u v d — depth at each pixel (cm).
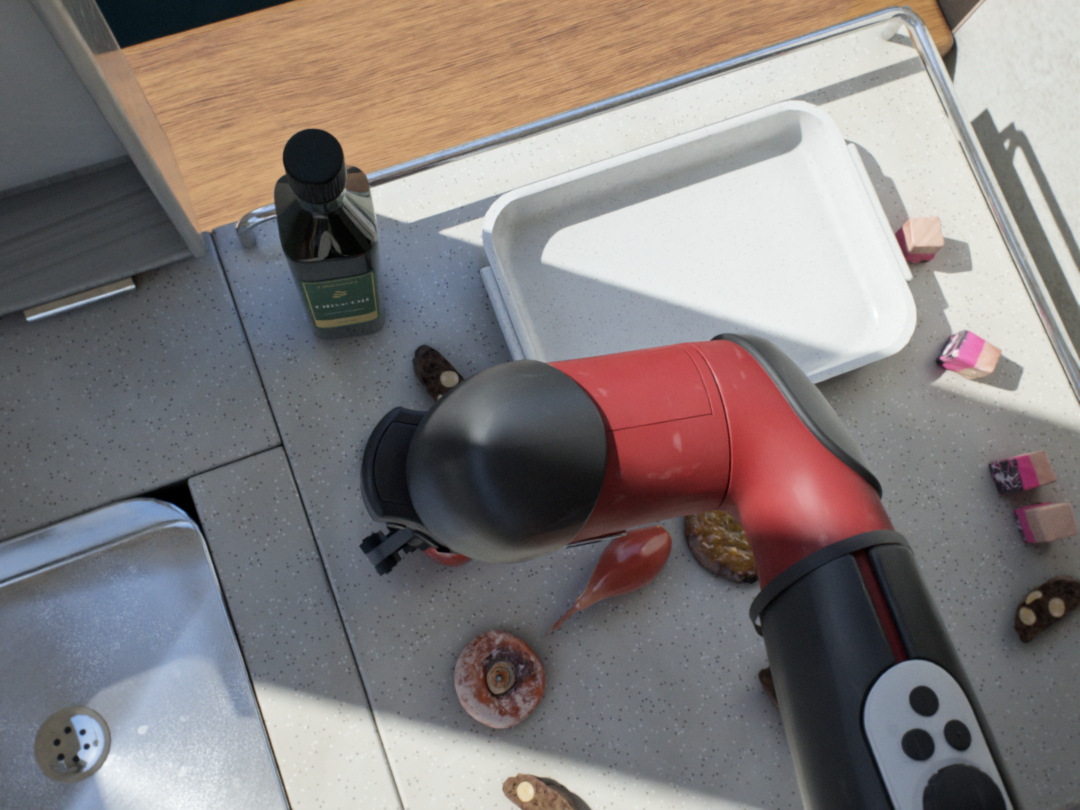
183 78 101.9
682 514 55.6
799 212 93.8
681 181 93.3
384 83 103.7
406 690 83.9
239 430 86.4
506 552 52.6
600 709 85.0
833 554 51.1
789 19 109.1
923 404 92.2
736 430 53.3
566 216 91.7
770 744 85.7
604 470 51.4
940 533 90.2
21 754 94.8
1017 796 48.3
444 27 105.4
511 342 85.8
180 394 86.5
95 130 79.8
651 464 52.5
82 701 96.0
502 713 82.3
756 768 85.3
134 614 97.7
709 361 54.7
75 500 84.2
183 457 85.6
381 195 91.1
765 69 96.7
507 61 105.4
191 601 98.4
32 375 85.7
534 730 84.2
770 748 85.7
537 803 82.0
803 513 52.6
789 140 94.6
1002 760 48.9
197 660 97.5
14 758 94.7
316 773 82.1
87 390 85.8
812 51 97.5
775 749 85.7
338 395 87.6
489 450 50.1
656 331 90.6
